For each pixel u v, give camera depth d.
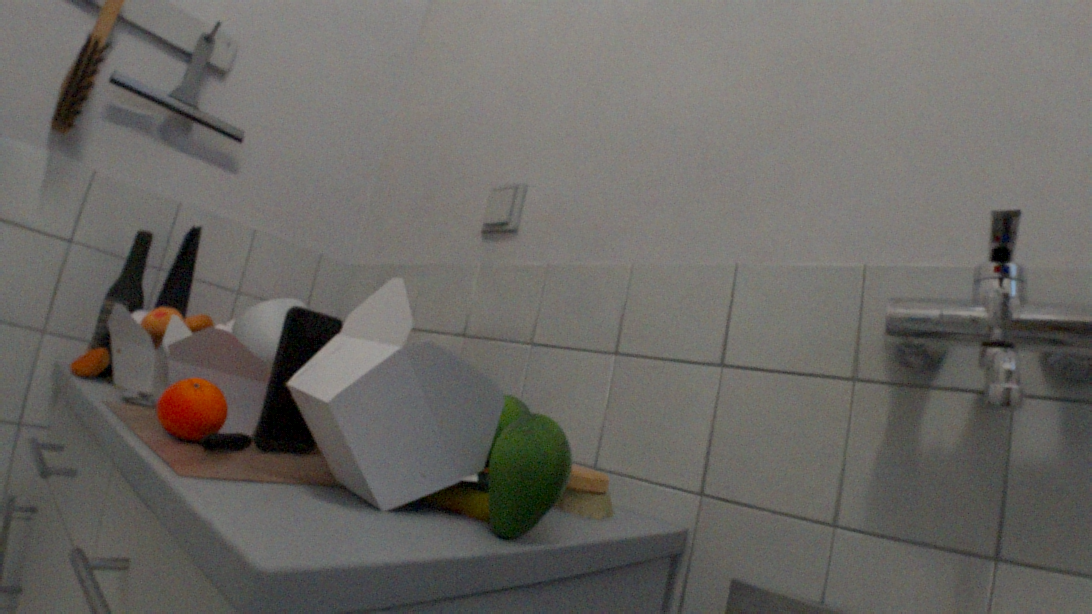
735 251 0.703
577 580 0.485
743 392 0.643
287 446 0.557
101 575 0.453
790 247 0.660
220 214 1.025
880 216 0.602
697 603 0.606
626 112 0.875
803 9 0.727
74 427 0.651
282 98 1.108
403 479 0.431
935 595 0.470
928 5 0.619
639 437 0.709
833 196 0.642
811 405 0.592
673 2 0.876
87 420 0.548
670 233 0.769
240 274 1.056
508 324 0.900
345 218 1.241
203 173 0.995
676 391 0.695
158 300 0.841
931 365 0.528
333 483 0.474
